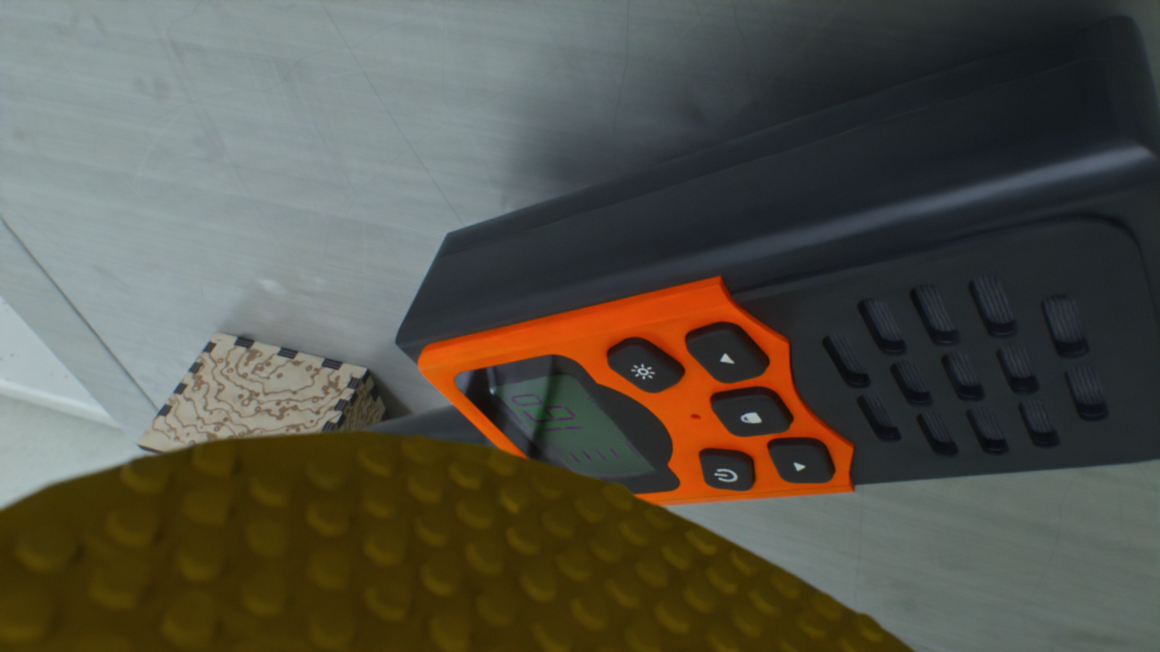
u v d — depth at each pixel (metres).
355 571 0.055
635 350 0.129
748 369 0.125
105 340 0.299
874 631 0.077
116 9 0.171
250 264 0.231
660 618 0.065
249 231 0.218
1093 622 0.240
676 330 0.125
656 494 0.163
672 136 0.153
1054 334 0.112
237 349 0.263
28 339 0.448
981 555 0.231
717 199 0.122
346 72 0.165
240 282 0.240
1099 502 0.197
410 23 0.151
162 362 0.299
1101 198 0.093
